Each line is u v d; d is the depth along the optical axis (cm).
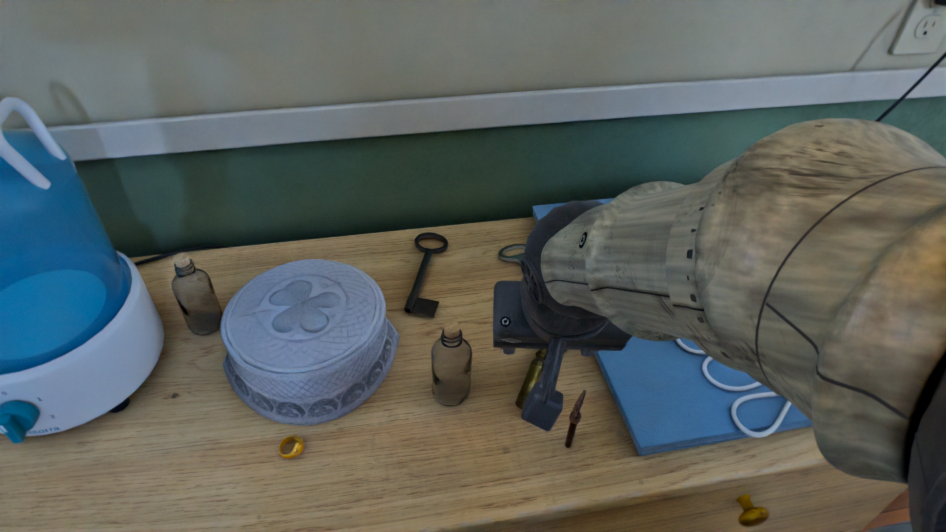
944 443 9.0
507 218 85.6
